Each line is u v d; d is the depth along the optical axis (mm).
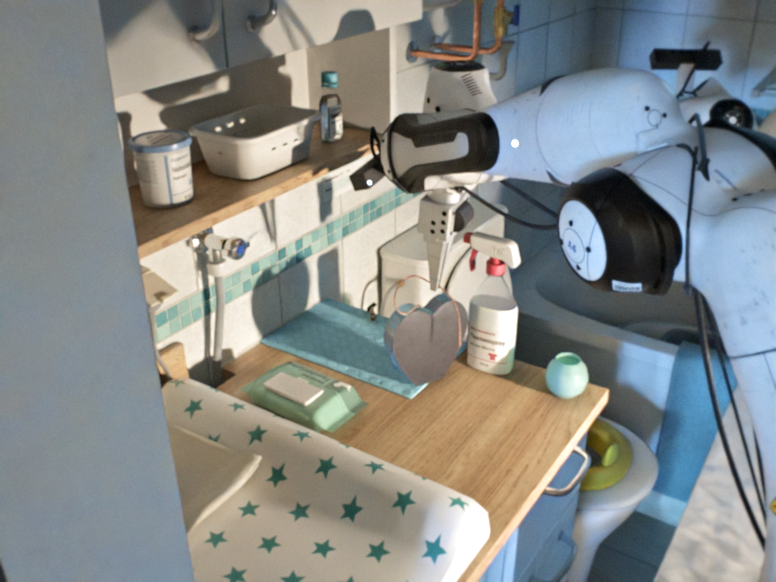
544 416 1283
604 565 2160
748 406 586
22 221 308
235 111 1238
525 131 781
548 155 757
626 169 638
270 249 1464
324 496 1056
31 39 291
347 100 1378
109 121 330
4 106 289
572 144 715
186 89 1182
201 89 1207
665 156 641
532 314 2239
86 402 357
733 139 661
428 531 983
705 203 610
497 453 1201
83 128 320
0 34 281
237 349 1457
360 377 1385
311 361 1435
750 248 554
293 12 1001
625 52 2539
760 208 557
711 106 1238
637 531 2272
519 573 1270
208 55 901
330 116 1294
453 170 871
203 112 1223
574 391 1344
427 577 949
